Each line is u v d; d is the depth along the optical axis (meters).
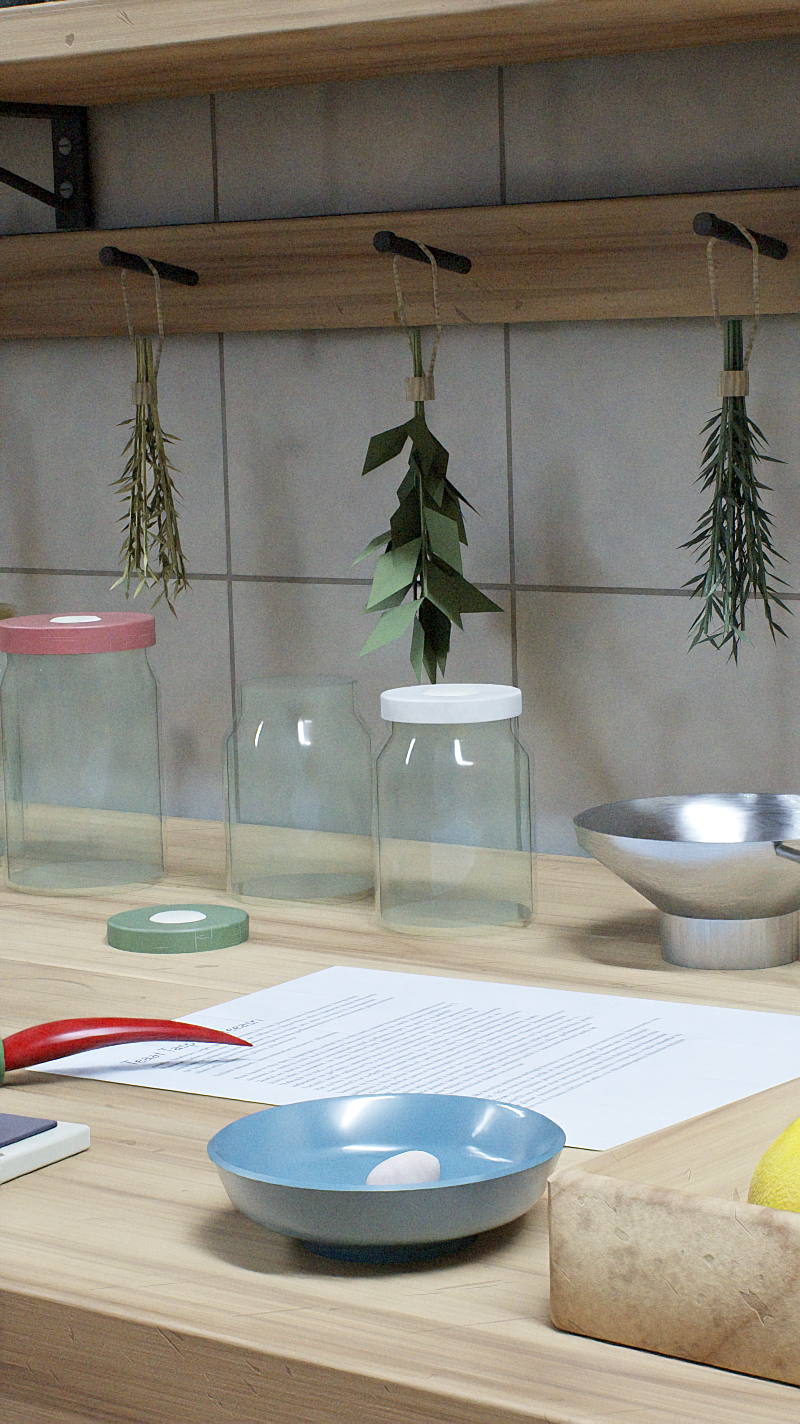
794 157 1.481
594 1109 1.071
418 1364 0.813
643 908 1.445
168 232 1.707
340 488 1.680
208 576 1.747
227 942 1.381
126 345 1.766
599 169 1.551
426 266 1.598
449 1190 0.876
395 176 1.632
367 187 1.644
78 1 1.456
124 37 1.440
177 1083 1.127
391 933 1.403
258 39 1.398
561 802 1.611
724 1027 1.191
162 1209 0.966
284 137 1.676
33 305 1.778
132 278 1.728
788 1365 0.787
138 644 1.518
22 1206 0.974
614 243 1.524
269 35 1.388
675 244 1.502
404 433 1.564
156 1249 0.924
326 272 1.640
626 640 1.574
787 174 1.484
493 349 1.605
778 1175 0.819
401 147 1.627
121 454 1.778
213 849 1.650
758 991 1.258
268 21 1.385
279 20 1.381
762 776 1.532
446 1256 0.908
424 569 1.553
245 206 1.699
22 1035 1.131
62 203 1.758
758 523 1.451
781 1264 0.785
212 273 1.690
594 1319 0.827
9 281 1.788
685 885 1.279
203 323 1.699
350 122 1.646
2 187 1.813
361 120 1.642
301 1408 0.826
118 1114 1.087
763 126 1.490
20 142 1.800
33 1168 1.013
